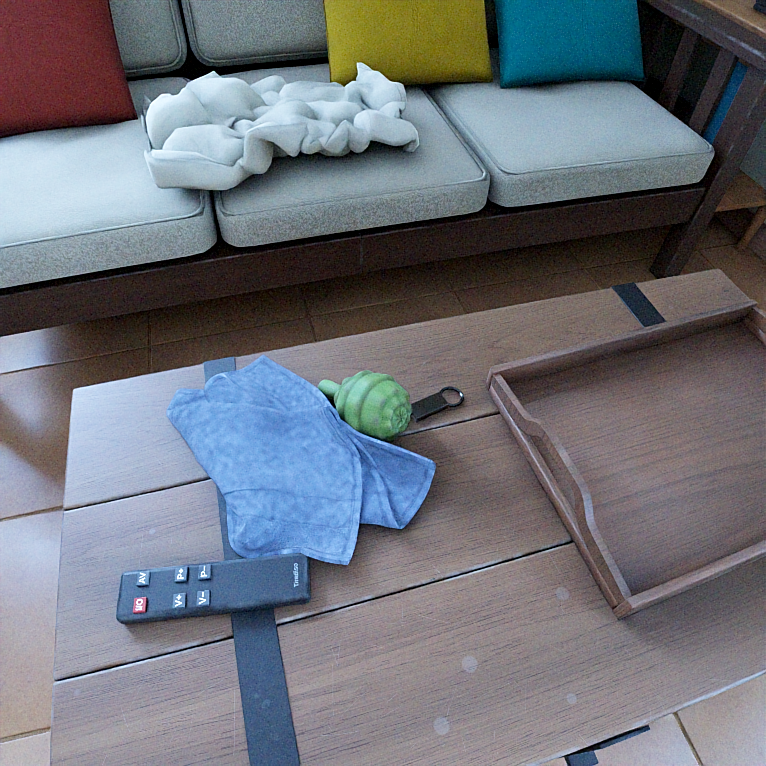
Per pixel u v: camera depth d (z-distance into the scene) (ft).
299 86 3.596
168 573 1.656
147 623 1.622
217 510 1.862
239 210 3.233
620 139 3.756
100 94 3.500
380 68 3.935
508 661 1.582
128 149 3.471
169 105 3.080
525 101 4.060
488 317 2.482
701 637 1.628
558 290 4.834
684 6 3.940
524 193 3.637
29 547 3.252
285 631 1.622
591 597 1.704
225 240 3.372
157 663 1.553
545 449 2.024
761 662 1.581
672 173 3.851
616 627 1.646
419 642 1.612
